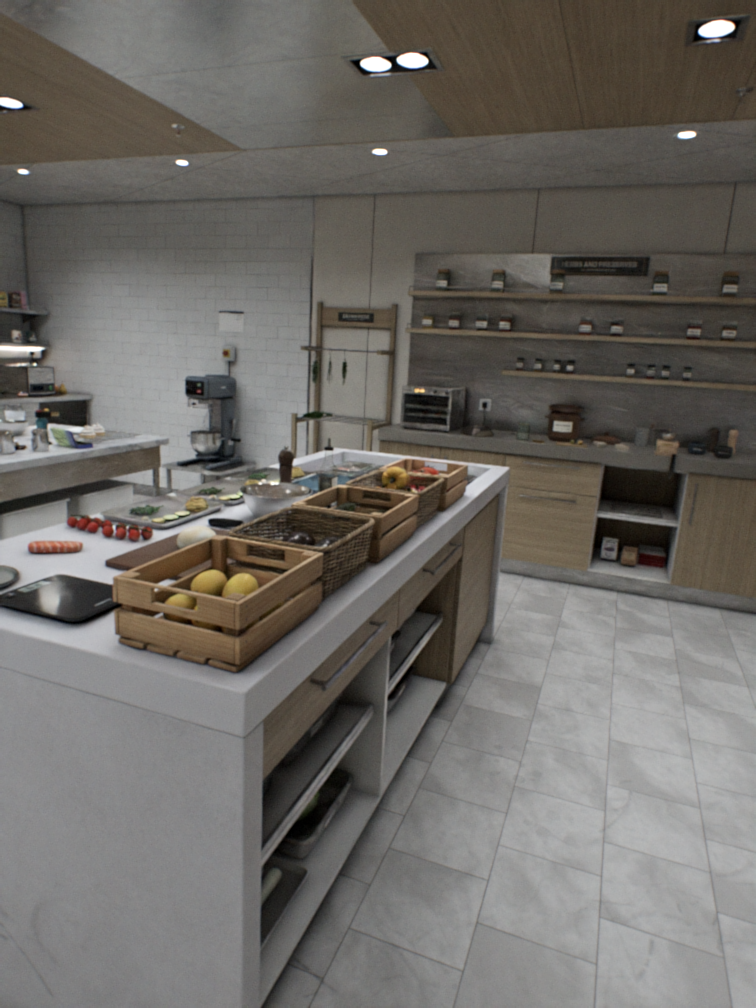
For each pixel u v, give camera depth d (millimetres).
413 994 1489
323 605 1337
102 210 5670
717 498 3852
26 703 1169
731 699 2913
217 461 5466
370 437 4737
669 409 4366
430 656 2643
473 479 3032
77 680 1111
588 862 1913
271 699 1074
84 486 3635
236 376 5516
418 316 4849
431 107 2770
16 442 3157
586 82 2439
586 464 4080
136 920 1178
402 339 4939
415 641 2350
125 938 1199
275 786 1534
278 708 1172
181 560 1248
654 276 4244
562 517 4197
